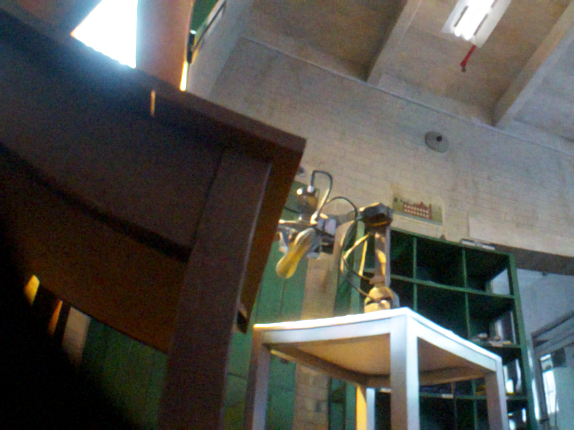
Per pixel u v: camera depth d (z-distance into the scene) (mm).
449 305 2476
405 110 3829
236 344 1586
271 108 3087
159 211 392
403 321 806
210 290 356
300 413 1628
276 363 1618
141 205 382
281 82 3322
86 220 366
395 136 3546
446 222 3148
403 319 810
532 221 3565
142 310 536
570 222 3764
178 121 477
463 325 2244
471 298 2428
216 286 363
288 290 1975
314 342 848
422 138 3682
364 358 1023
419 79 4114
